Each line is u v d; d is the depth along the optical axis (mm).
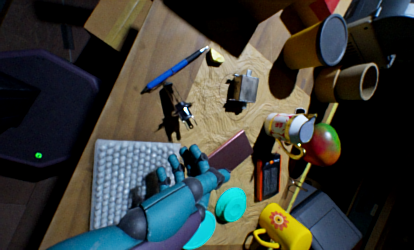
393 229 920
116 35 593
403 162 940
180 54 247
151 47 228
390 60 374
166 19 229
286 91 367
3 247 846
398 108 1001
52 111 640
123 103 226
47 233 216
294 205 972
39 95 614
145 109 240
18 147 616
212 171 147
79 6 795
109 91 890
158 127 254
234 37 282
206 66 269
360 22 323
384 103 1588
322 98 406
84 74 664
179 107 224
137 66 225
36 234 899
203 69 268
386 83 1237
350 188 1537
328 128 371
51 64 612
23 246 883
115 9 577
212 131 300
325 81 382
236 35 283
